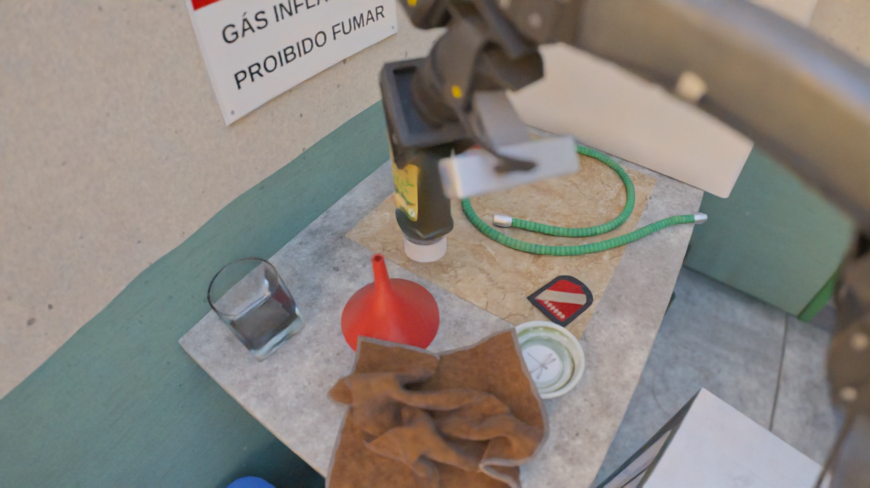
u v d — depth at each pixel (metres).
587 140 0.776
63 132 0.310
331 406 0.459
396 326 0.489
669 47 0.166
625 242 0.608
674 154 0.691
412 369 0.469
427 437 0.381
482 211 0.667
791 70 0.134
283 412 0.452
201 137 0.442
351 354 0.504
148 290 0.452
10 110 0.261
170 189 0.433
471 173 0.270
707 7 0.148
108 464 0.463
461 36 0.249
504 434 0.388
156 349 0.488
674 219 0.633
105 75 0.324
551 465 0.411
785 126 0.146
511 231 0.637
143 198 0.408
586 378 0.477
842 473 0.191
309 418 0.448
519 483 0.373
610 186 0.706
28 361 0.339
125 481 0.496
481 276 0.581
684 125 0.649
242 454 0.722
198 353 0.501
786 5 0.446
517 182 0.281
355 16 0.549
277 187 0.572
